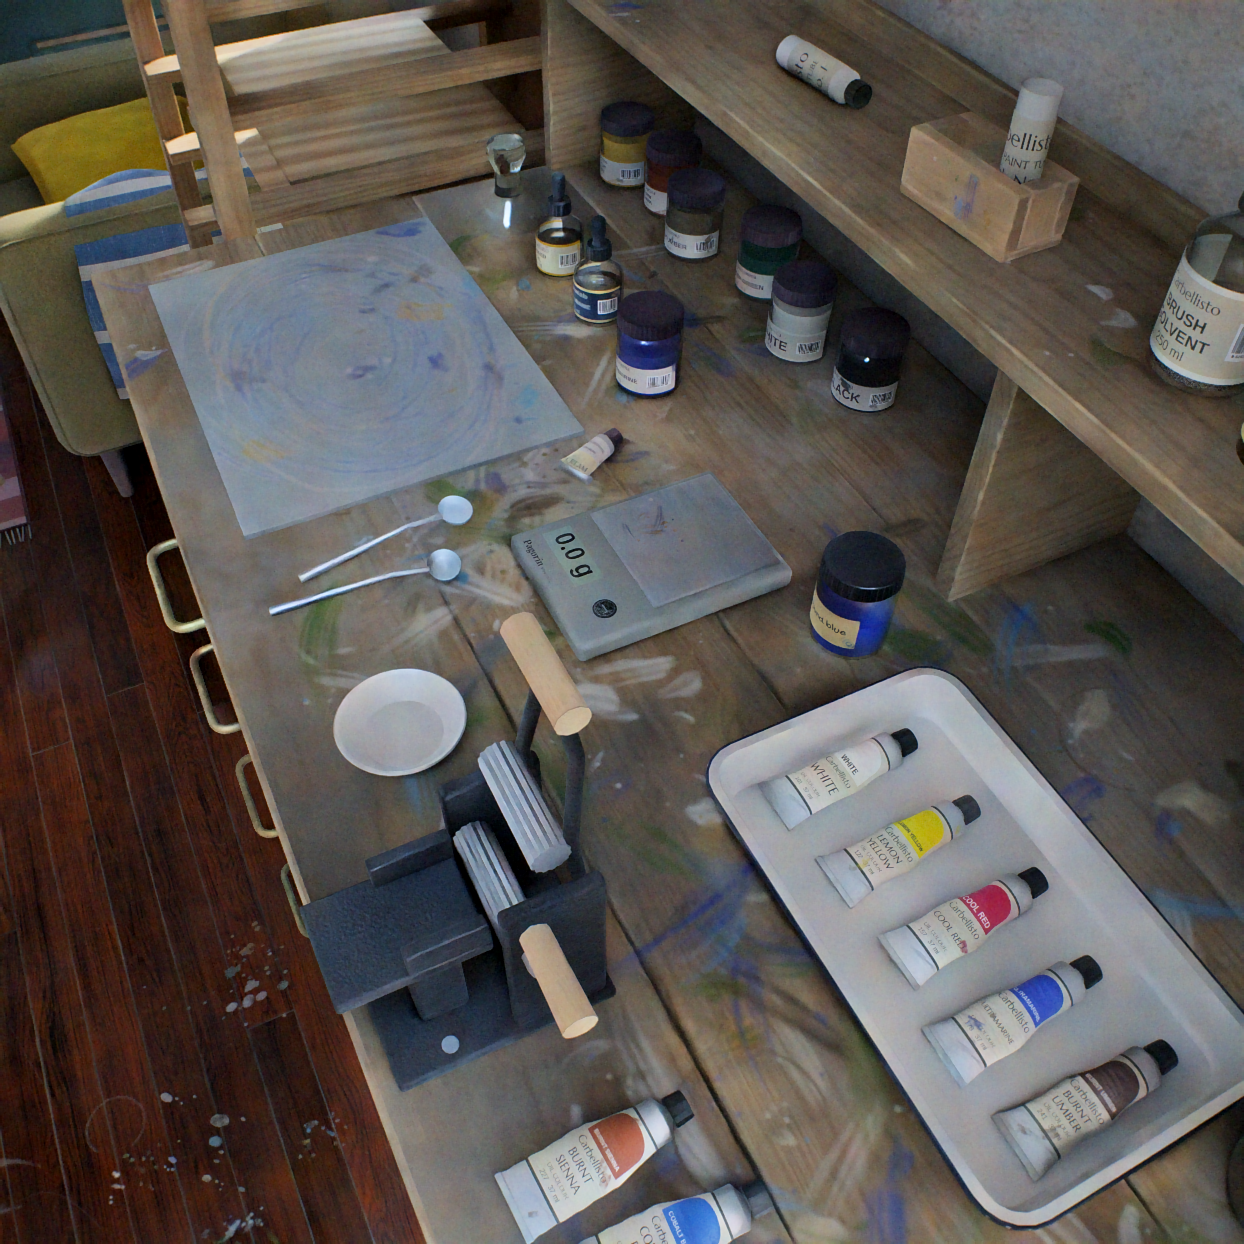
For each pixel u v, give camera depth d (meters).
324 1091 1.529
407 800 0.772
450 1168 0.620
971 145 0.816
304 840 0.751
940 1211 0.608
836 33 1.026
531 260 1.200
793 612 0.885
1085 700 0.833
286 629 0.868
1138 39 0.802
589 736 0.808
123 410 2.083
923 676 0.802
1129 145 0.843
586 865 0.743
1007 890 0.701
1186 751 0.805
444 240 1.213
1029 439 0.787
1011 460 0.795
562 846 0.563
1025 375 0.712
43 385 1.994
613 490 0.971
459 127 1.434
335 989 0.586
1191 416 0.674
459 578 0.904
